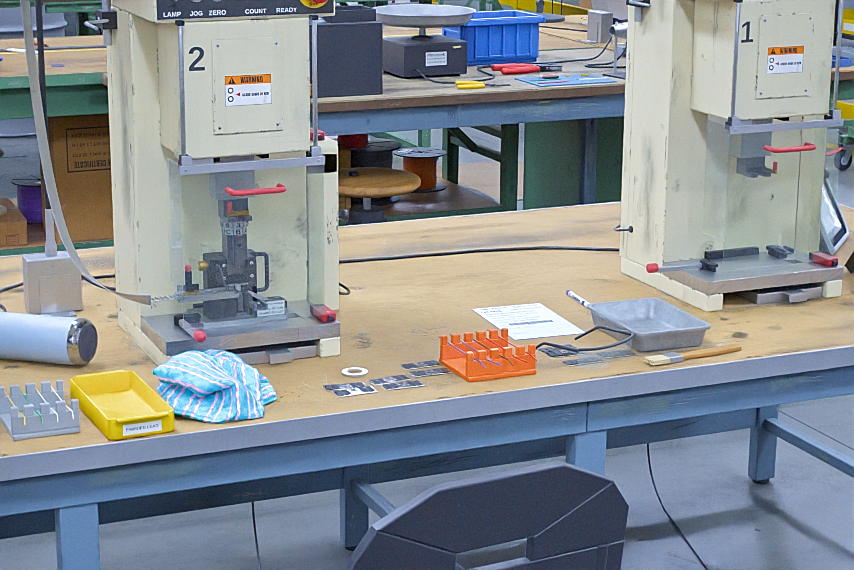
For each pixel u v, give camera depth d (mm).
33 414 2720
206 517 4429
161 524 4383
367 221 5469
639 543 4291
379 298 3514
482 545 2221
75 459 2687
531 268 3751
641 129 3587
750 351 3188
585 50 6206
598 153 6761
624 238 3692
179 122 2970
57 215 3088
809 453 4453
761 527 4392
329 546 4260
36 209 6171
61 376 3020
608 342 3235
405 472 4251
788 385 3235
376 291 3564
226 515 4442
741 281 3446
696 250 3587
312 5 2982
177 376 2820
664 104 3497
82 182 5875
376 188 5339
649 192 3582
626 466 4793
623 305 3353
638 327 3316
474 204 6526
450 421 2974
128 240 3179
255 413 2817
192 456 2804
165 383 2848
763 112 3395
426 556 2182
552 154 6976
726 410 3193
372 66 5188
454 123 5312
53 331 3033
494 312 3418
